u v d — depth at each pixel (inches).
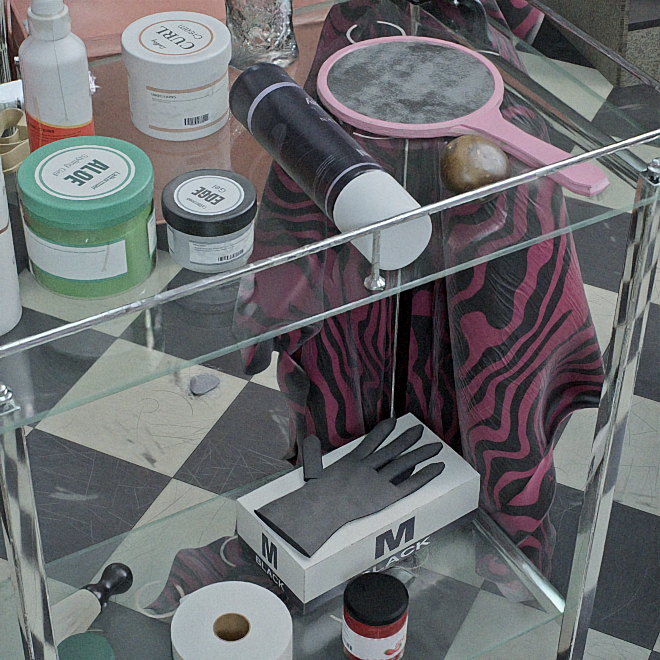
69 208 41.37
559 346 63.61
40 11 43.27
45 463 86.66
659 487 86.03
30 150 46.25
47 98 44.44
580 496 85.36
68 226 41.74
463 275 62.29
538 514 65.66
